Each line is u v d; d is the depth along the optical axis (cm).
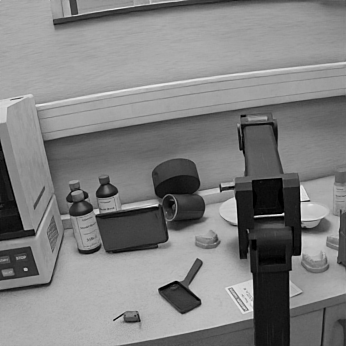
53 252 104.0
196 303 80.5
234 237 108.5
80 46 116.6
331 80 125.4
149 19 117.2
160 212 104.9
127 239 106.8
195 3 116.6
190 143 131.0
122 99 117.5
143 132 127.6
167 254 104.5
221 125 130.7
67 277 98.6
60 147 124.9
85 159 127.4
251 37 123.4
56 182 128.2
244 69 126.2
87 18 113.3
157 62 121.6
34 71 116.6
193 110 121.8
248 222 49.3
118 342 72.9
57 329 78.4
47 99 119.8
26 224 89.3
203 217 123.9
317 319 80.8
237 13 120.4
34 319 82.3
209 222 119.9
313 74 123.9
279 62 127.2
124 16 115.8
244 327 75.3
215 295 84.1
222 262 96.9
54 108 115.2
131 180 131.8
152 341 73.0
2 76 115.4
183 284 88.3
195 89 119.9
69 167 127.3
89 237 108.2
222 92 121.4
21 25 111.8
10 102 94.7
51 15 112.4
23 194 87.0
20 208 87.9
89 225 107.5
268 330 51.1
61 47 115.7
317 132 136.7
